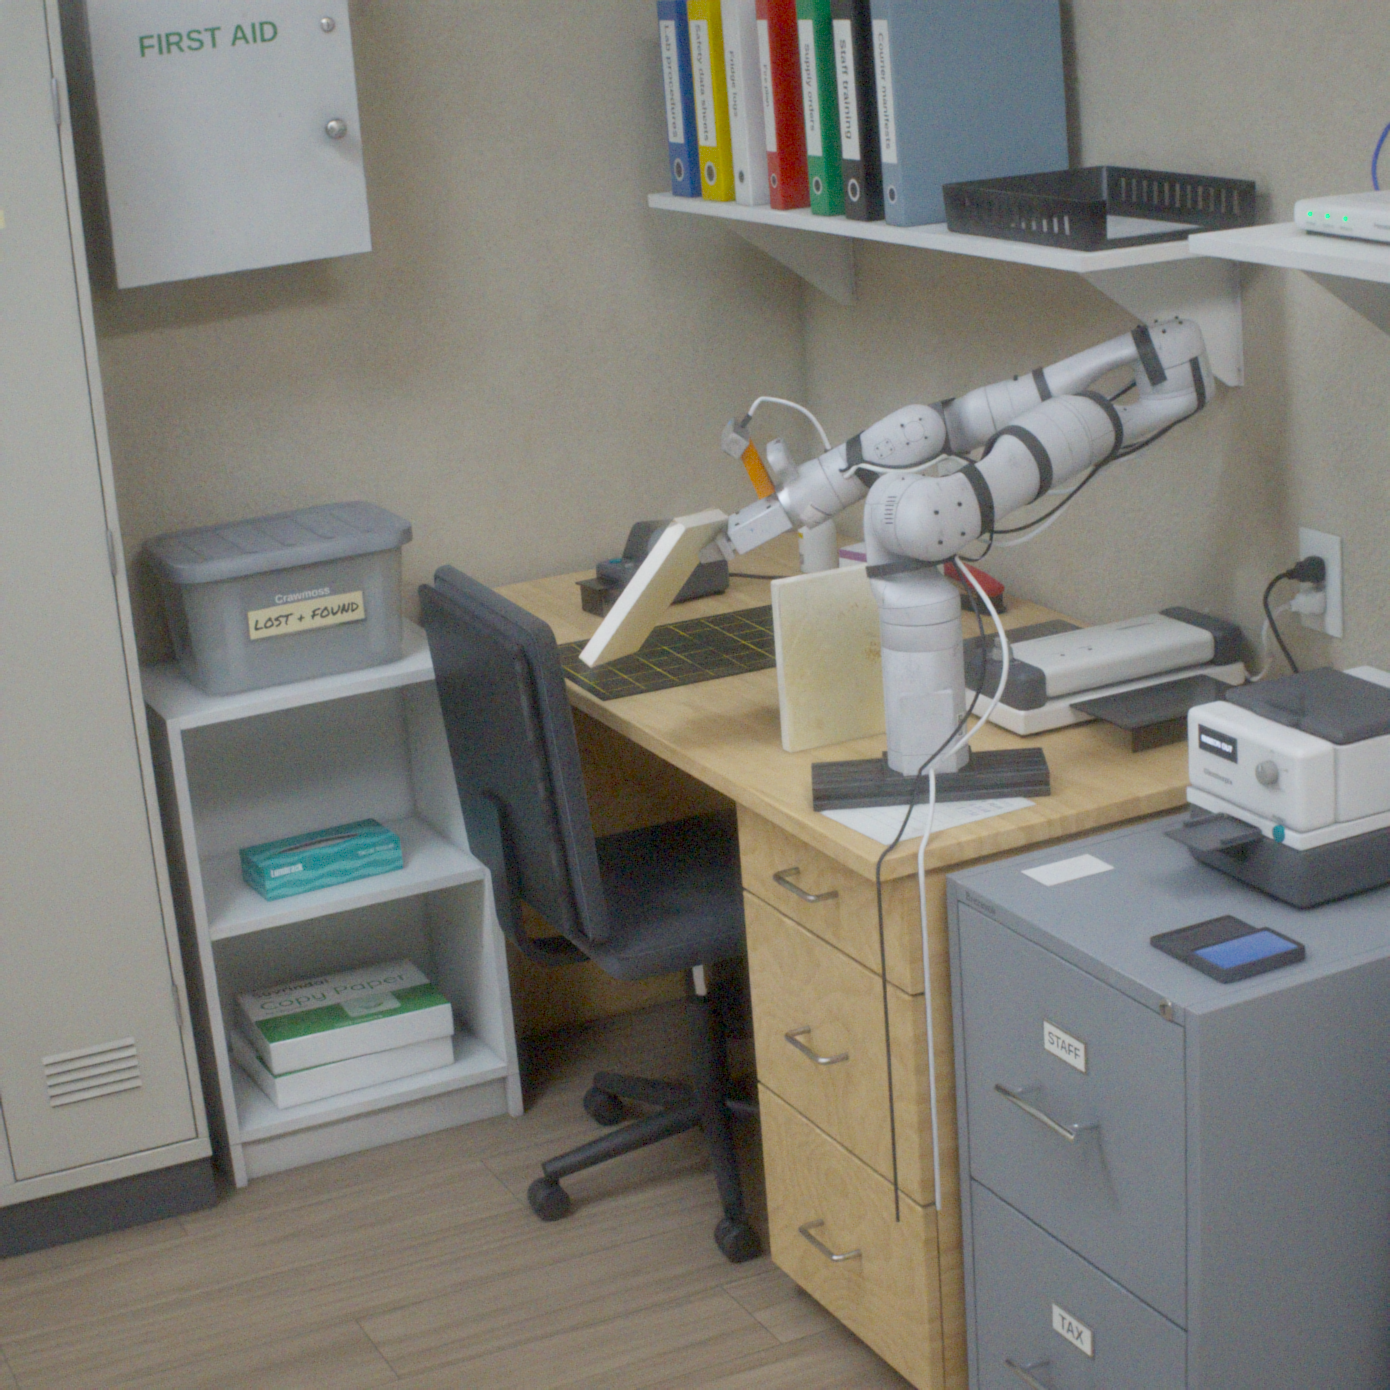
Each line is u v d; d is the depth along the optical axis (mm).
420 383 4039
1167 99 3255
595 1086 3962
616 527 4234
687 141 3905
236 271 3693
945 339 3884
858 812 2985
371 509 3914
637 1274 3519
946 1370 3051
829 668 3212
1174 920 2679
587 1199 3743
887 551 2954
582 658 3171
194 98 3609
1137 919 2690
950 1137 2974
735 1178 3578
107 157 3576
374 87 3900
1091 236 3007
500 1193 3781
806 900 3020
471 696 3508
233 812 4044
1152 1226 2596
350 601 3766
